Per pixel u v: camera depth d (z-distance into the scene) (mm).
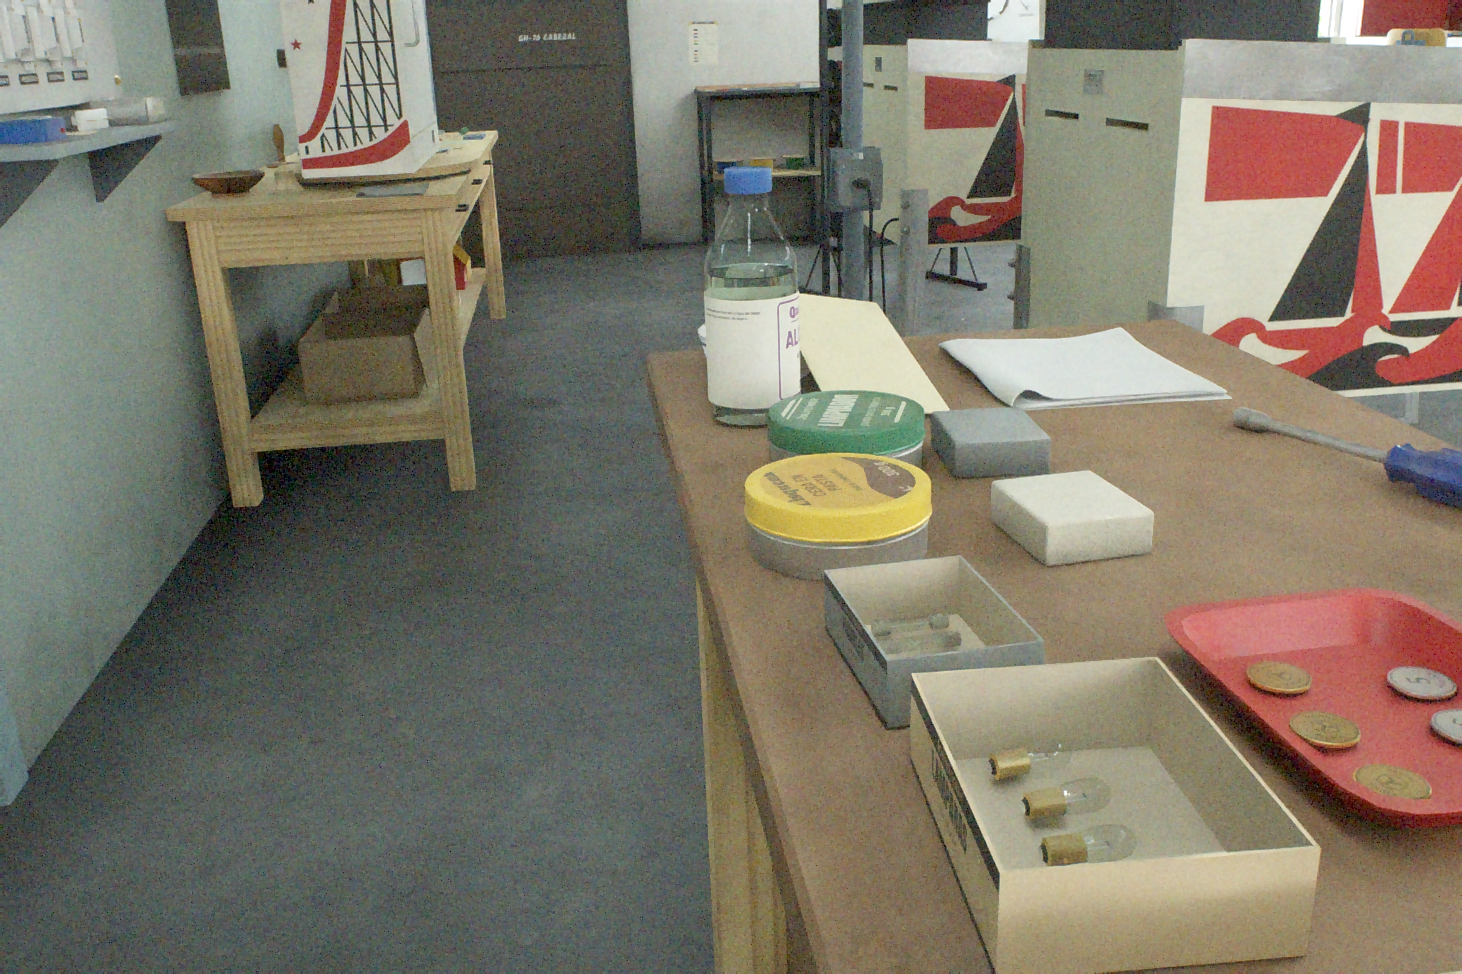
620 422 3686
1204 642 504
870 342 917
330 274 4794
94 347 2401
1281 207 1652
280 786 1926
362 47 2959
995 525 654
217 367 3004
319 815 1850
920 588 547
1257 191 1641
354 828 1816
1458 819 395
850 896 378
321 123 3000
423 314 3443
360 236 2959
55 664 2125
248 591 2628
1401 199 1669
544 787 1898
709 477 741
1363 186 1657
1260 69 1590
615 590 2567
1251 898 339
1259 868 336
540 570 2677
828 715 479
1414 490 680
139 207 2712
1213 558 604
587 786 1897
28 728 2007
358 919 1626
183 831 1824
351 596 2585
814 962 358
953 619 550
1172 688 424
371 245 2968
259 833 1812
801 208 6871
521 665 2273
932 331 4640
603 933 1584
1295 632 512
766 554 609
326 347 3178
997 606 508
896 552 597
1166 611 552
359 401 3237
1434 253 1699
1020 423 744
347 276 5152
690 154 6709
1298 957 347
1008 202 3030
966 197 3013
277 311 3898
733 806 1080
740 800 1079
